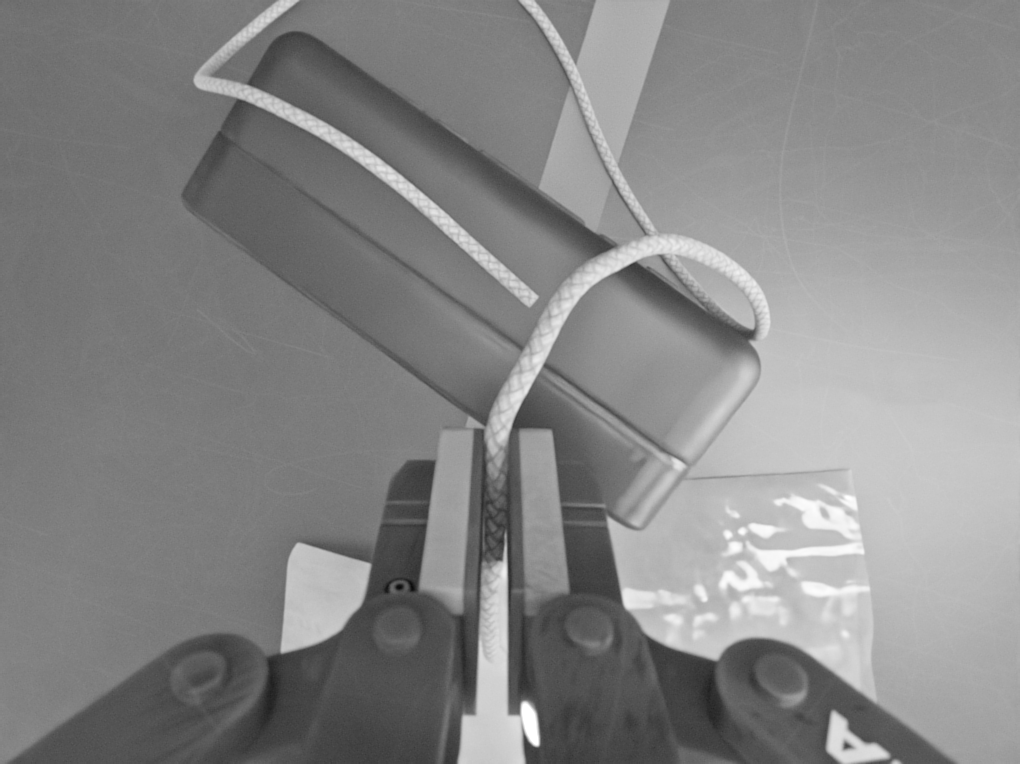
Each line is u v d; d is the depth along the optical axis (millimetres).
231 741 67
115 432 283
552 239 177
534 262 178
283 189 185
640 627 77
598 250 177
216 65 225
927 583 247
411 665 72
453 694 77
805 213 242
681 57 243
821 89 238
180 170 270
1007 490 241
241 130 185
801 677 70
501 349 181
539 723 68
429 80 255
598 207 250
